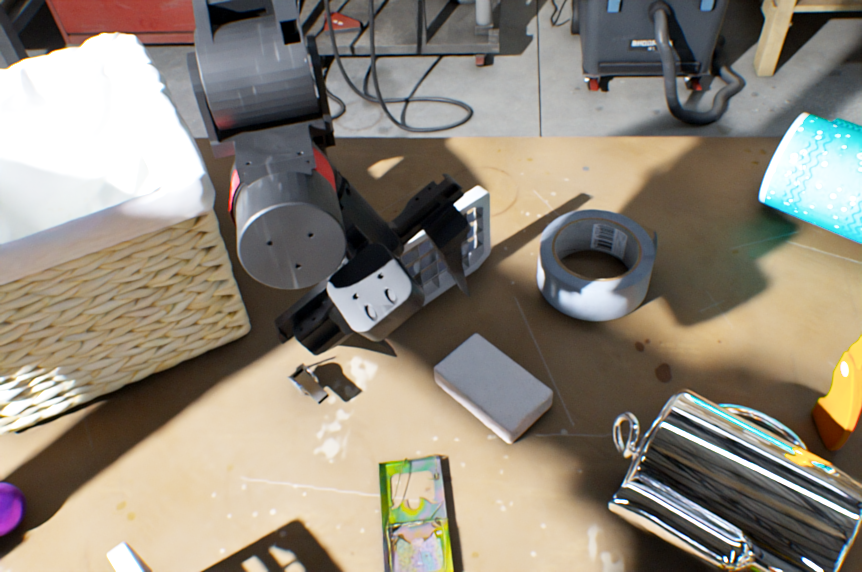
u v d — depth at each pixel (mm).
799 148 749
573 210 842
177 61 2567
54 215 806
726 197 840
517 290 771
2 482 664
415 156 920
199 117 2349
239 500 639
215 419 693
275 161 437
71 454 678
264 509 632
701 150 894
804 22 2480
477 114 2269
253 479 651
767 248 786
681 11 2034
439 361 719
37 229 806
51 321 622
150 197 589
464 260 780
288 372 722
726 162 877
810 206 757
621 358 708
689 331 724
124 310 650
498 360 687
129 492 650
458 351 697
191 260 650
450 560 593
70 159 786
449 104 2310
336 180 503
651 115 2212
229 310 712
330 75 2454
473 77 2395
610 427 662
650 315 739
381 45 2305
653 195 849
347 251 494
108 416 702
